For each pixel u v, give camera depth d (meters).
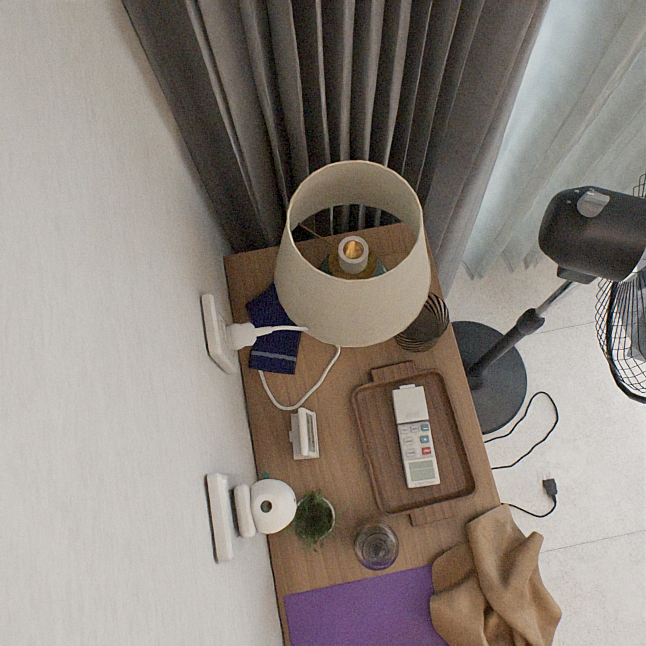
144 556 0.352
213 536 0.536
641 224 0.720
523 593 0.792
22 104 0.306
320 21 0.613
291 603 0.830
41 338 0.275
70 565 0.259
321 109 0.774
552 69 1.005
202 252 0.798
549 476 1.659
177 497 0.446
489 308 1.814
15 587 0.215
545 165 1.199
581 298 1.818
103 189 0.415
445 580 0.833
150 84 0.667
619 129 1.105
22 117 0.303
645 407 1.712
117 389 0.362
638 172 1.321
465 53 0.700
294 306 0.774
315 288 0.686
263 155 0.902
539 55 1.006
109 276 0.390
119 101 0.510
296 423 0.891
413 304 0.771
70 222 0.340
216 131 0.924
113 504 0.320
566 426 1.700
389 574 0.839
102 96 0.460
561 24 0.928
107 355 0.357
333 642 0.814
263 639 0.680
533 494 1.645
